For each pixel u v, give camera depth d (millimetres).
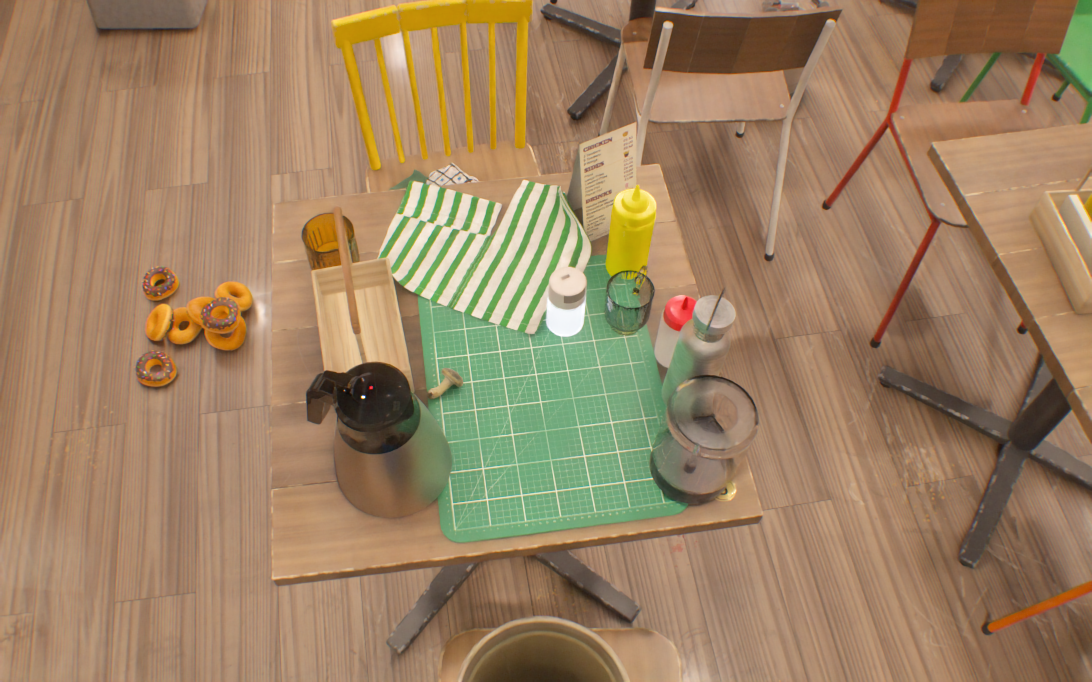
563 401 1473
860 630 2030
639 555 2121
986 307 2518
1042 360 2378
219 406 2314
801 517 2176
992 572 2104
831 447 2278
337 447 1292
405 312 1566
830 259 2600
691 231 2646
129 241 2599
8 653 1962
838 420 2320
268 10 3163
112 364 2376
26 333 2423
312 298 1579
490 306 1568
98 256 2568
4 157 2775
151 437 2263
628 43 2405
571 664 1442
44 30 3105
